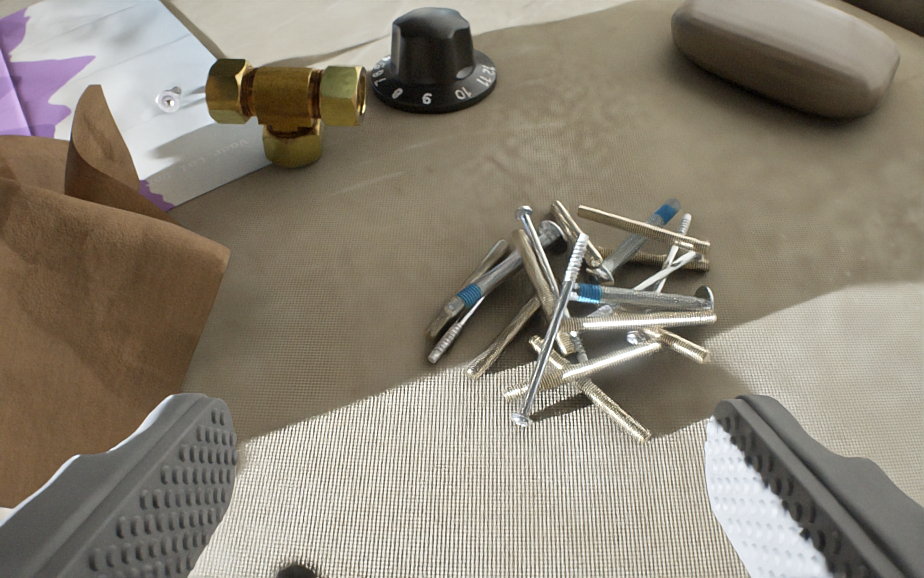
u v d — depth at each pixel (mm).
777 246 269
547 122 326
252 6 422
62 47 407
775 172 299
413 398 230
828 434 213
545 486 208
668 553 192
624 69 355
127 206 239
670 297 237
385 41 382
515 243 255
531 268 248
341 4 416
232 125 334
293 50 381
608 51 368
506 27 388
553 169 303
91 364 217
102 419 220
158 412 128
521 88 345
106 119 251
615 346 241
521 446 217
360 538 199
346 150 317
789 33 318
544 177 300
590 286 233
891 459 205
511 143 316
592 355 238
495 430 221
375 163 310
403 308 255
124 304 221
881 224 276
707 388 228
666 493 204
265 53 380
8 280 199
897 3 399
